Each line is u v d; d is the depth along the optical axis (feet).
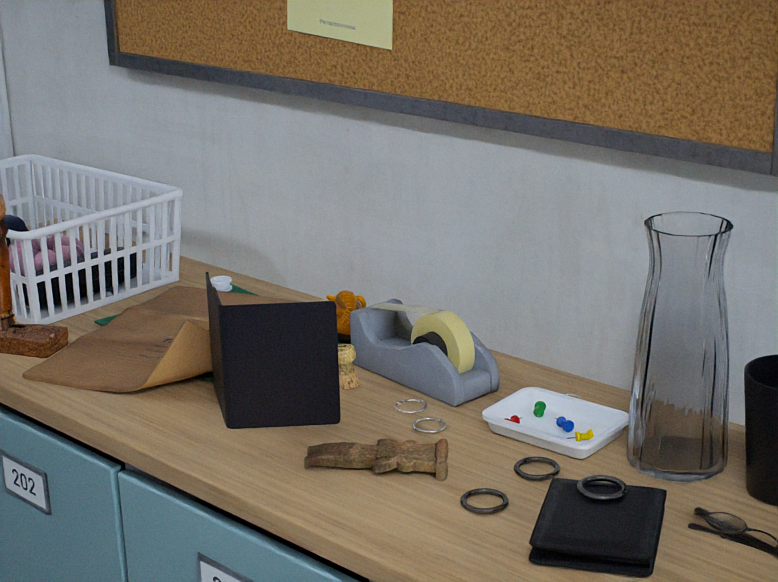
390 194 4.640
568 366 4.293
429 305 4.648
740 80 3.574
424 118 4.443
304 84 4.702
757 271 3.739
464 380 4.069
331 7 4.532
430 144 4.455
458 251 4.491
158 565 3.964
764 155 3.564
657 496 3.385
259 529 4.479
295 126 4.882
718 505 3.449
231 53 4.950
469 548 3.281
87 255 4.874
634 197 3.956
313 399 3.940
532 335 4.363
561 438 3.706
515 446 3.802
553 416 3.960
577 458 3.710
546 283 4.268
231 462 3.752
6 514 4.554
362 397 4.149
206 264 5.427
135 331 4.670
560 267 4.213
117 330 4.683
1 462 4.467
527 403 4.023
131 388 4.183
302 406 3.945
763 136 3.570
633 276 4.031
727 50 3.577
